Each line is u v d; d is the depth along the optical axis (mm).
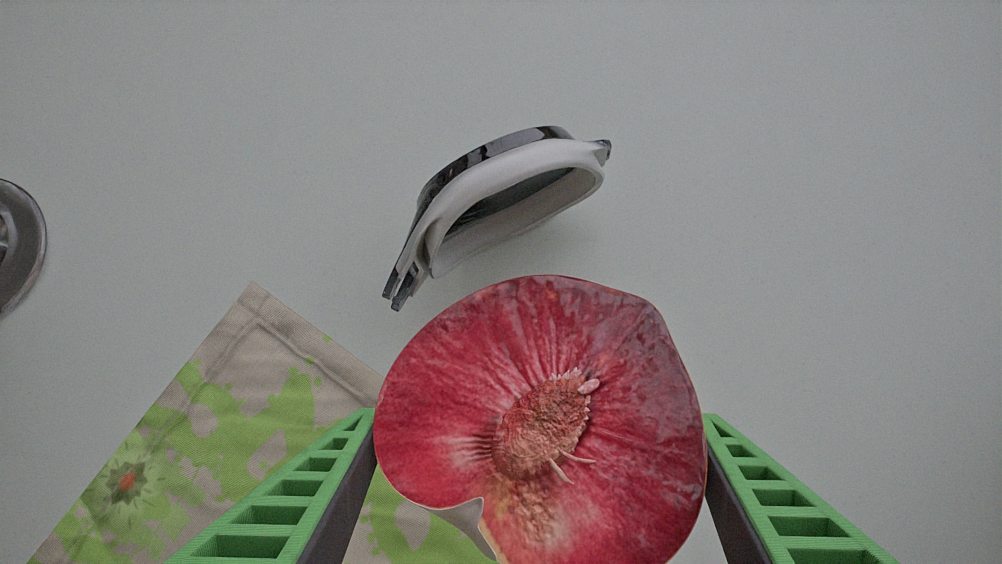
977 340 212
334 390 218
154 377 223
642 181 230
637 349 140
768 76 236
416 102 241
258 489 119
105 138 244
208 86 247
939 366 211
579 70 241
